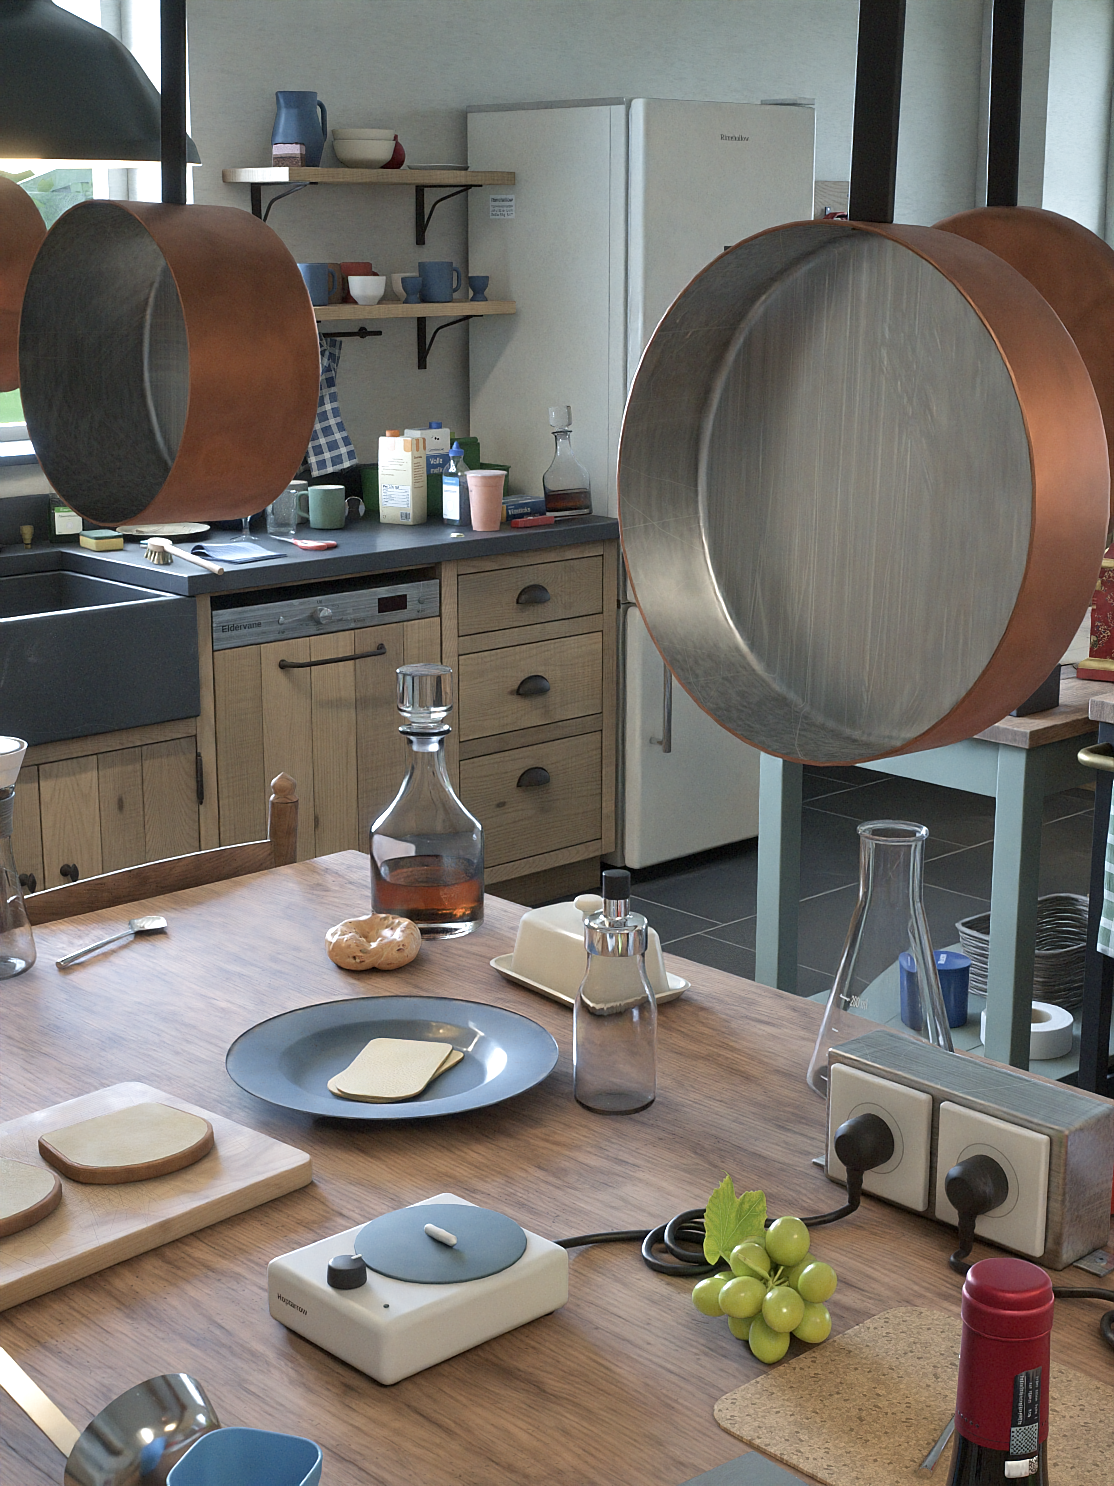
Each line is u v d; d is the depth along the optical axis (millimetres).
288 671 4545
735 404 980
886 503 925
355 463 5134
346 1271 1307
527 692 4999
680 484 992
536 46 5497
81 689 4178
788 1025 1866
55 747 4193
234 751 4485
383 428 5370
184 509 1223
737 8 5961
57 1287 1403
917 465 911
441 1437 1233
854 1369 1302
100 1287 1406
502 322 5366
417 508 5017
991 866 5545
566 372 5231
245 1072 1708
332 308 4895
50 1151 1543
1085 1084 3579
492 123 5279
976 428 888
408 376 5396
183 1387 1139
